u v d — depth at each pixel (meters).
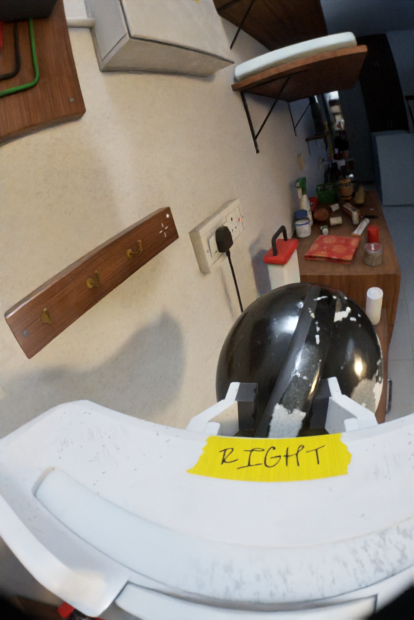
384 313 0.533
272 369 0.134
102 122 0.308
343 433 0.052
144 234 0.337
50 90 0.218
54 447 0.056
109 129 0.318
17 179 0.213
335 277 0.676
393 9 1.409
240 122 0.666
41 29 0.187
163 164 0.410
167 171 0.417
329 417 0.079
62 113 0.236
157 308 0.389
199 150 0.496
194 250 0.468
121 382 0.320
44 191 0.243
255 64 0.575
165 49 0.311
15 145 0.206
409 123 2.829
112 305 0.320
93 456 0.056
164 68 0.388
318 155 2.074
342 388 0.110
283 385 0.090
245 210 0.658
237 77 0.628
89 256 0.267
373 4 1.481
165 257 0.409
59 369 0.245
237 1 0.533
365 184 4.018
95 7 0.240
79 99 0.253
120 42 0.250
